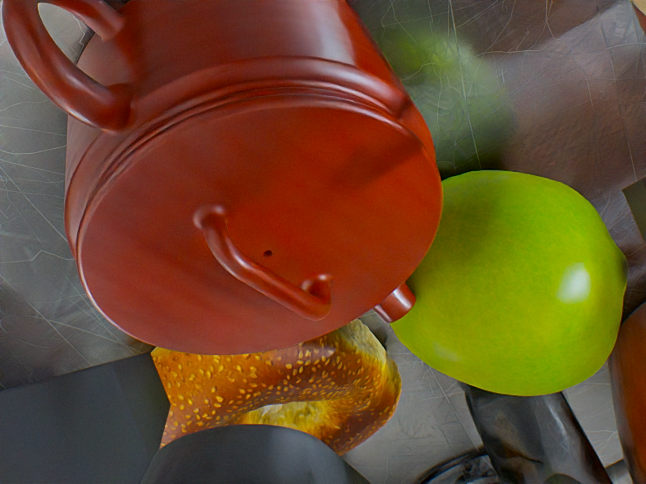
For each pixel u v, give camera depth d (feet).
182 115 0.506
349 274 0.602
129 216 0.526
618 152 0.860
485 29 0.722
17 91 0.670
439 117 0.779
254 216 0.542
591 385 1.169
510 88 0.773
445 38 0.720
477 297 0.672
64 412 0.356
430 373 1.066
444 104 0.770
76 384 0.371
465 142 0.807
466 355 0.687
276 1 0.585
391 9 0.689
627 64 0.782
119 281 0.563
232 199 0.529
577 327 0.658
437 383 1.085
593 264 0.671
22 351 0.880
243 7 0.573
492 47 0.737
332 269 0.593
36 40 0.486
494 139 0.812
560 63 0.765
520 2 0.711
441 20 0.707
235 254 0.513
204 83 0.515
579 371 0.680
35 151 0.713
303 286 0.597
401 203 0.567
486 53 0.740
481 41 0.730
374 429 0.981
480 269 0.675
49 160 0.722
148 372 0.436
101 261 0.548
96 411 0.376
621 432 1.007
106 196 0.514
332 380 0.868
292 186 0.532
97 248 0.540
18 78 0.662
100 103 0.496
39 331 0.865
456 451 1.218
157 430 0.419
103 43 0.615
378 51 0.611
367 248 0.588
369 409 0.947
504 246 0.675
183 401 0.838
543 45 0.747
